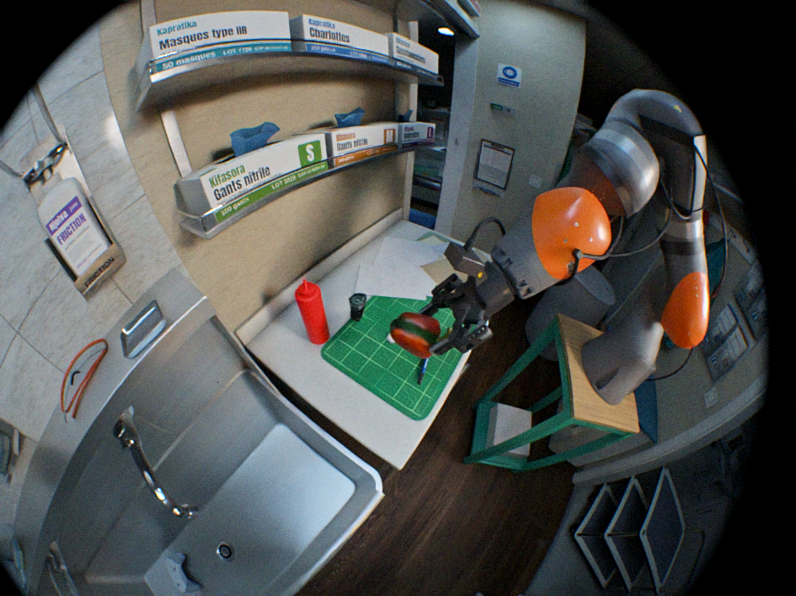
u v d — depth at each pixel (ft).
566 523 2.723
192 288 0.969
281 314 2.151
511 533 2.945
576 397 1.484
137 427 1.119
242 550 1.702
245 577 1.518
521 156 3.071
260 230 1.541
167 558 1.394
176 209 0.947
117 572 0.854
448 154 4.077
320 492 2.101
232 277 1.564
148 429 1.212
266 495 2.072
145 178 0.683
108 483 0.925
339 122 1.156
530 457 3.734
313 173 1.123
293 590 0.918
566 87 1.182
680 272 0.418
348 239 2.477
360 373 1.772
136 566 1.125
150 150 0.604
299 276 2.142
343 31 0.484
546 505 3.090
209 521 1.849
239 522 1.882
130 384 0.714
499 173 3.658
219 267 1.425
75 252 0.439
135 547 1.144
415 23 0.786
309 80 0.946
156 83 0.239
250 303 1.845
